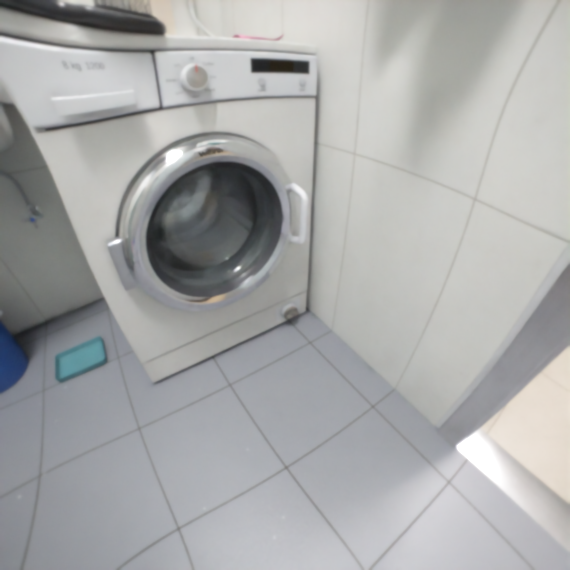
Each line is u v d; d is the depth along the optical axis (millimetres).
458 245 484
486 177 385
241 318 870
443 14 331
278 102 549
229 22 755
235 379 843
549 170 306
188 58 399
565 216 310
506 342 458
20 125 656
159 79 397
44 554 470
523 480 561
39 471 578
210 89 455
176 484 591
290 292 936
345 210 713
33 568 457
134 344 686
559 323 353
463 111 367
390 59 422
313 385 829
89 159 408
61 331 967
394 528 512
